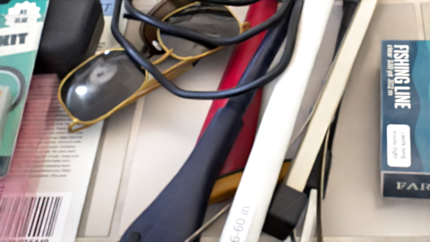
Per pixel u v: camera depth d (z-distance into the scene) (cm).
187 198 45.0
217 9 57.4
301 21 51.7
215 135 47.9
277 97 47.2
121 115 54.4
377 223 47.2
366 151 50.8
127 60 53.9
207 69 56.7
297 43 50.2
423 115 48.7
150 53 57.1
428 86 50.3
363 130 51.9
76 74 54.1
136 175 50.9
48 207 49.6
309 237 45.3
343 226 47.2
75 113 52.6
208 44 54.9
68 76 54.4
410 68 51.4
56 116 54.6
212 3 57.2
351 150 50.9
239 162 50.2
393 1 60.1
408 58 52.0
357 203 48.2
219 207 48.8
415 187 47.1
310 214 46.3
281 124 45.8
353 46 52.6
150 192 49.9
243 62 55.6
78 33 55.2
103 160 51.9
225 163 49.8
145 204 49.4
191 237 42.3
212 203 47.9
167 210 44.6
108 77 53.0
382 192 47.8
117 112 54.6
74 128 53.7
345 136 51.7
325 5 52.8
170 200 45.1
